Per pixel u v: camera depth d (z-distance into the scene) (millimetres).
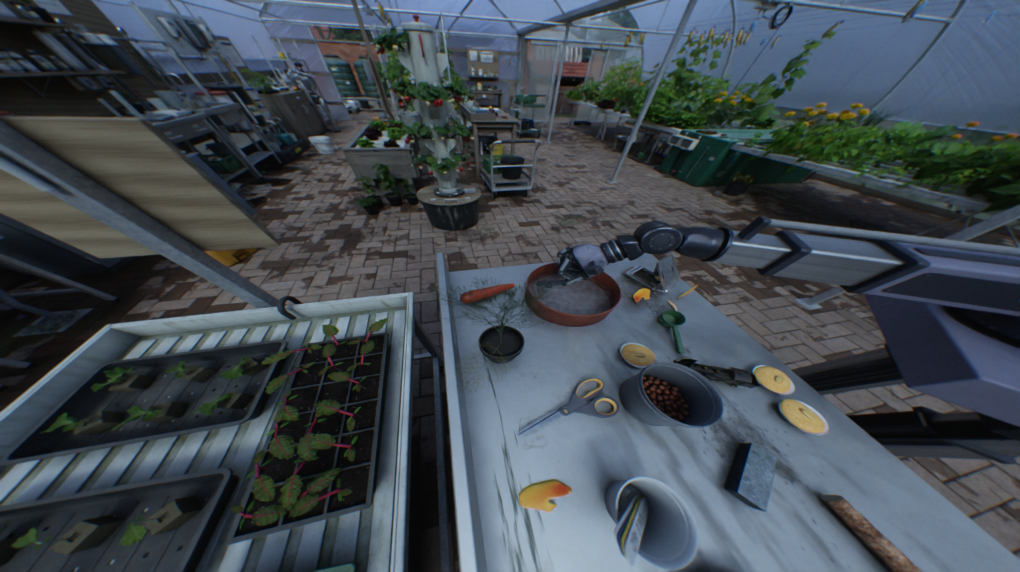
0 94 1681
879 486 381
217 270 573
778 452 410
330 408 460
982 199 1820
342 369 574
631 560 245
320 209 2638
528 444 407
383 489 447
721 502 360
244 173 3362
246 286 640
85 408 517
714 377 479
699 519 345
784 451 413
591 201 3064
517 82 6464
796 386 502
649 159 4454
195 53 2868
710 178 3505
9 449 462
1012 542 881
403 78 3474
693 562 315
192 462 470
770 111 3759
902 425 573
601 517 343
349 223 2432
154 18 2490
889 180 2072
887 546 314
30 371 1214
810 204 3253
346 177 3392
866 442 428
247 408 540
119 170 396
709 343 575
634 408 422
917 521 352
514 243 2264
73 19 2116
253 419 526
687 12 2178
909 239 360
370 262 1973
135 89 2466
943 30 2709
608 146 5382
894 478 390
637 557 316
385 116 3353
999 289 358
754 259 425
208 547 387
